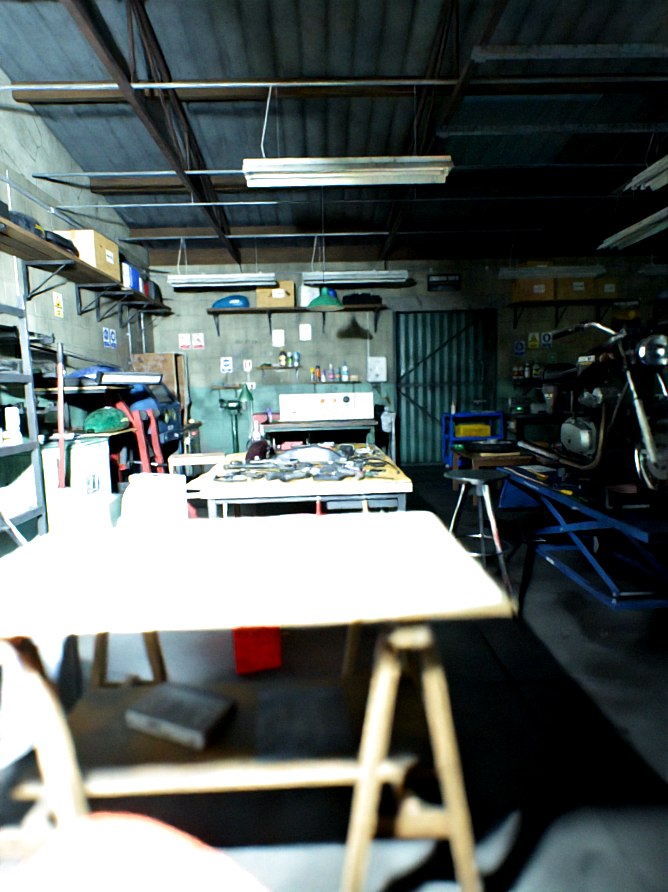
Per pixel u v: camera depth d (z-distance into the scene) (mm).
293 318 7387
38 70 3994
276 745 1350
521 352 7528
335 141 4979
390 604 1037
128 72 4081
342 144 5028
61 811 1110
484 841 1406
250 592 1119
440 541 1444
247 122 4667
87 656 2463
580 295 7072
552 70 4205
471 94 4229
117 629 2737
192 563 1319
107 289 5032
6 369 3244
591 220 6740
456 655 2376
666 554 3658
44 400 4395
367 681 1646
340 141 4981
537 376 7444
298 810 1528
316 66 4044
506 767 1675
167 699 1497
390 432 7609
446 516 4890
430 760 1291
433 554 1335
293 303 6981
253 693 1599
